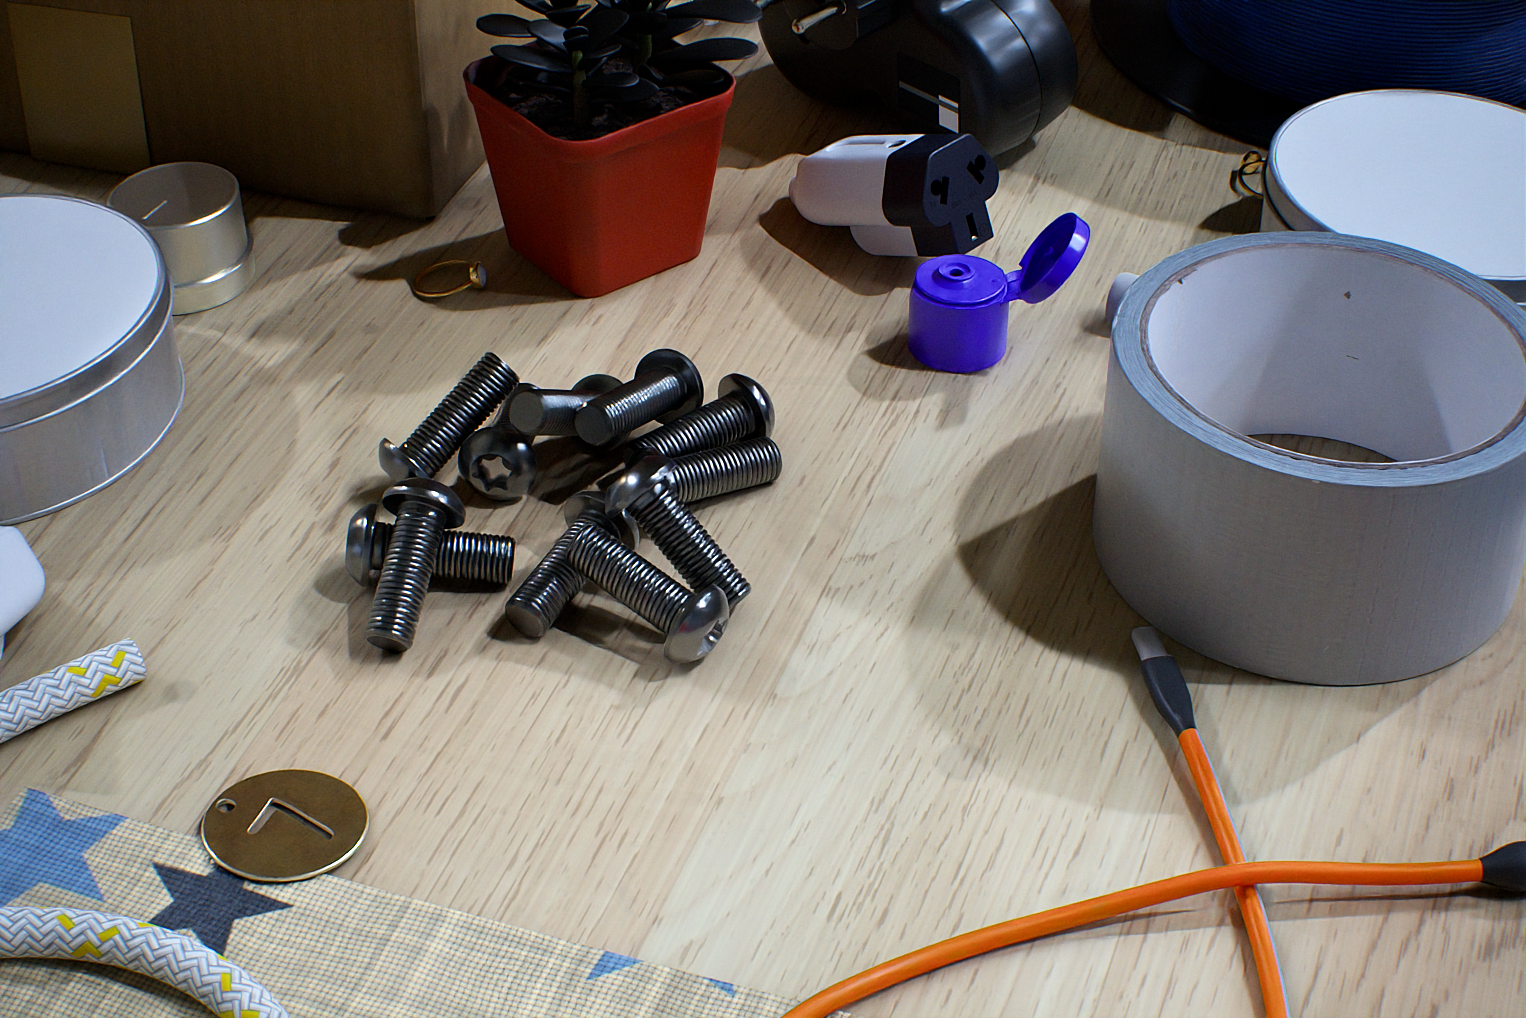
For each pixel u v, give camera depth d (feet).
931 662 1.938
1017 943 1.700
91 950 1.649
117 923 1.653
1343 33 2.577
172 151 2.518
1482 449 1.828
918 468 2.140
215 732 1.872
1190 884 1.705
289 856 1.750
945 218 2.316
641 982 1.664
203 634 1.964
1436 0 2.534
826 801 1.814
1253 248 2.057
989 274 2.251
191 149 2.508
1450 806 1.801
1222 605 1.901
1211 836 1.781
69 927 1.651
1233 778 1.830
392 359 2.277
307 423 2.196
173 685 1.915
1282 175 2.304
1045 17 2.484
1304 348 2.123
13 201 2.276
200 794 1.817
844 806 1.810
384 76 2.373
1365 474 1.802
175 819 1.795
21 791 1.807
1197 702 1.898
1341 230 2.224
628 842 1.780
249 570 2.030
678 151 2.299
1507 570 1.913
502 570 1.992
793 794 1.820
